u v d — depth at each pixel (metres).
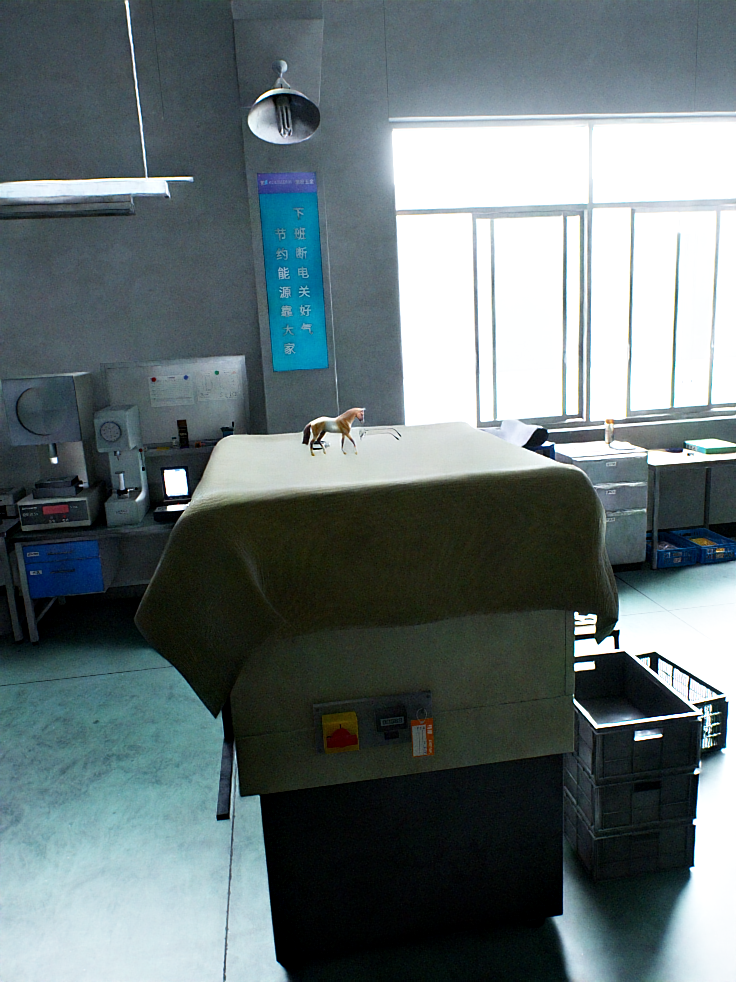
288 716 1.929
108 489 5.143
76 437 4.511
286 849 2.033
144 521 4.659
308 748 1.957
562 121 5.234
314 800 2.014
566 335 5.577
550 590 1.915
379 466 2.184
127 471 4.789
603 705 2.760
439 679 1.971
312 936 2.105
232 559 1.730
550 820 2.141
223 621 1.784
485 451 2.294
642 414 5.802
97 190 3.858
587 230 5.422
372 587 1.836
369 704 1.938
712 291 5.675
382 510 1.808
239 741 1.923
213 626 1.826
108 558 4.788
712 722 3.152
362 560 1.817
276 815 2.007
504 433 5.484
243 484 1.972
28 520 4.514
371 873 2.090
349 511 1.798
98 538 4.535
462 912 2.163
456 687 1.983
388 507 1.812
